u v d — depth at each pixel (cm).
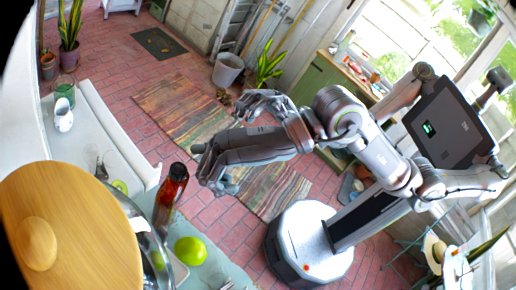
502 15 116.8
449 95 77.1
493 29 132.8
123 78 185.9
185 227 56.8
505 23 118.4
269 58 253.6
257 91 51.9
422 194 48.9
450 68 445.4
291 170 213.6
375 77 204.6
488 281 122.1
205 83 231.9
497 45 134.2
